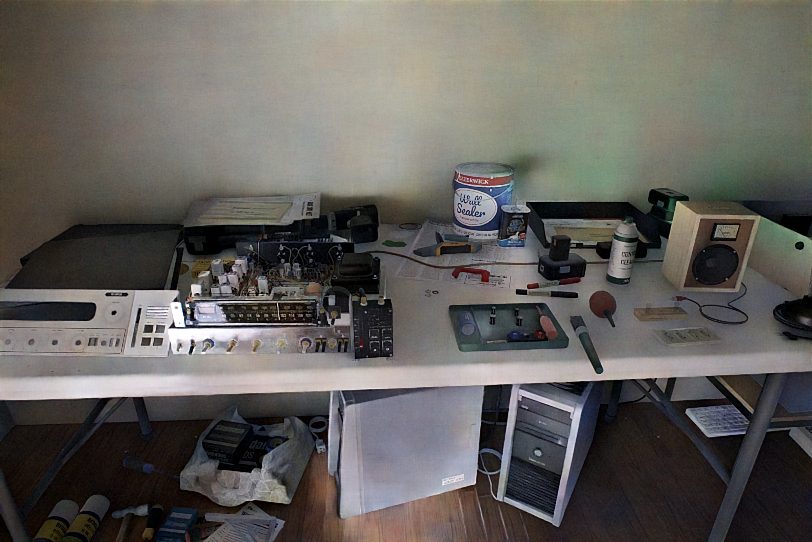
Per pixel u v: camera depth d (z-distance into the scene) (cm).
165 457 167.1
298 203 144.4
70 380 85.3
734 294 113.8
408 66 140.9
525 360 90.3
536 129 150.2
